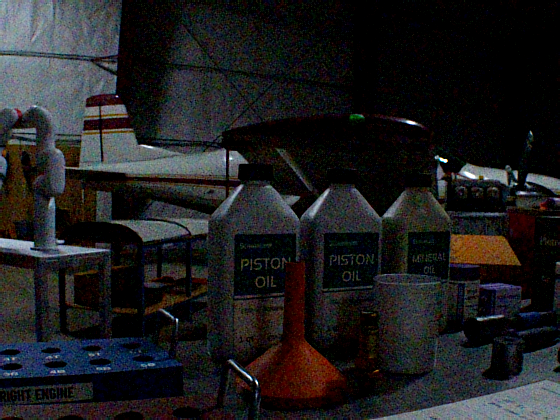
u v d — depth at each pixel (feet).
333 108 44.705
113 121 29.493
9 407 1.131
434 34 49.491
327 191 2.252
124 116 29.358
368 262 2.235
